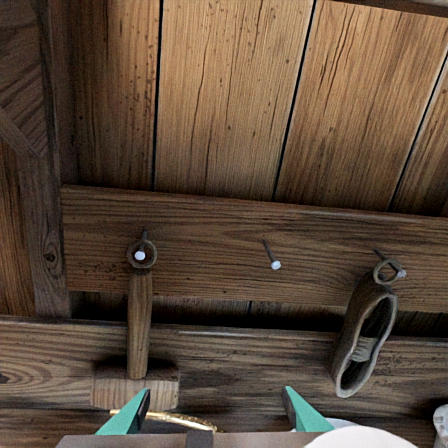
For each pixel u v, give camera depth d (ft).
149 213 1.264
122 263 1.351
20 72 0.935
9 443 1.560
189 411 1.758
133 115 1.359
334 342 1.515
